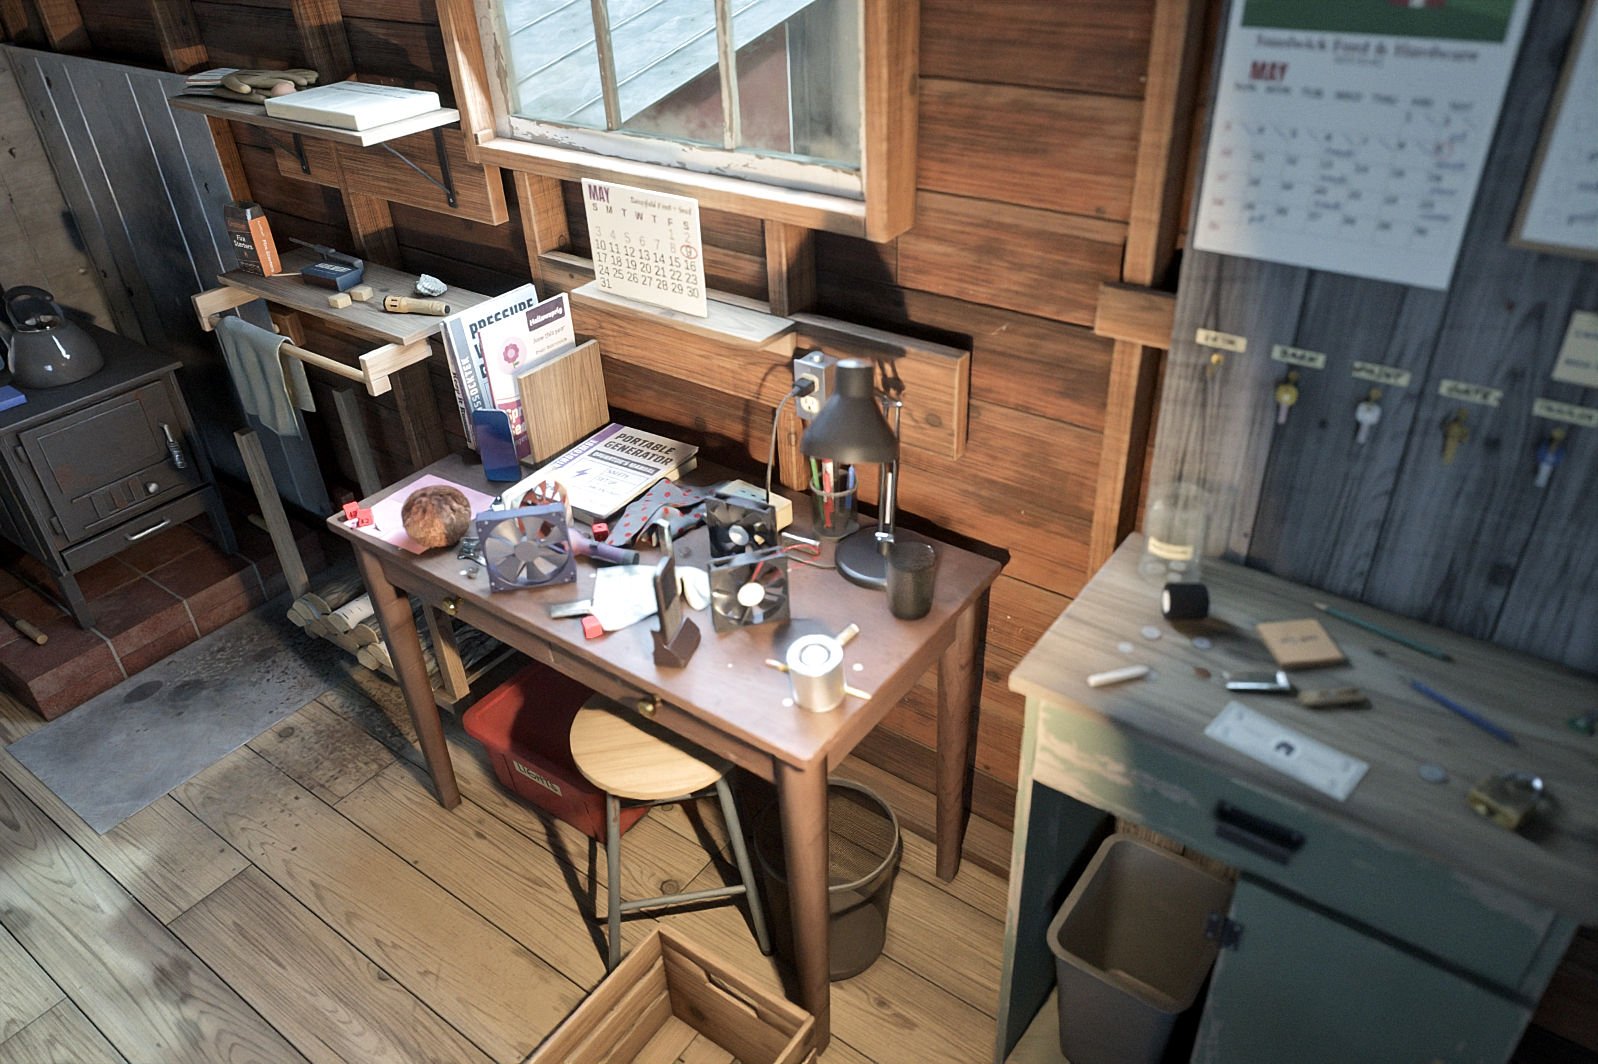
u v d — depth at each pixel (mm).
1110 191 1535
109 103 2889
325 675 2857
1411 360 1286
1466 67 1121
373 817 2447
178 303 3199
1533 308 1188
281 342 2354
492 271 2458
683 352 2077
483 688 2794
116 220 3197
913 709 2298
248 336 2405
